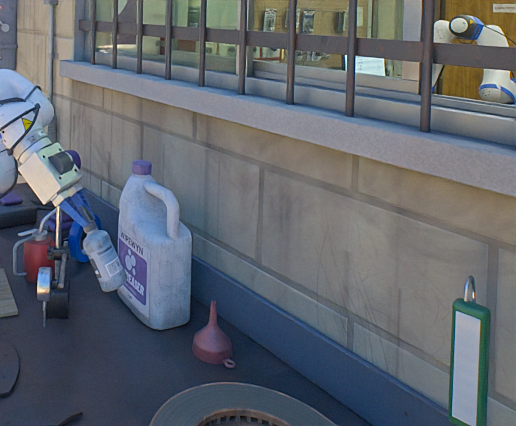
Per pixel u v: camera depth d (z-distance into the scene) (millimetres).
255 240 1091
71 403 891
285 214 1027
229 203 1153
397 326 840
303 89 1039
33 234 1298
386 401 834
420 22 886
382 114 903
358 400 875
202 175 1227
